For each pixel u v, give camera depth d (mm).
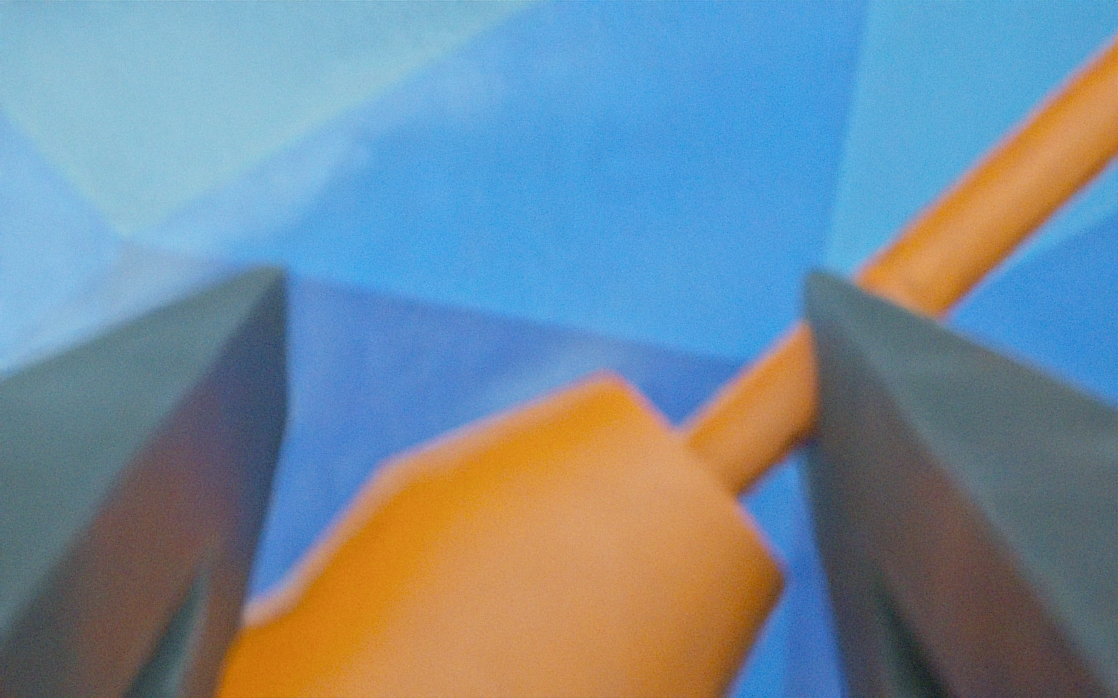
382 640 133
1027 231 143
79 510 105
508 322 356
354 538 138
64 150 333
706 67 374
